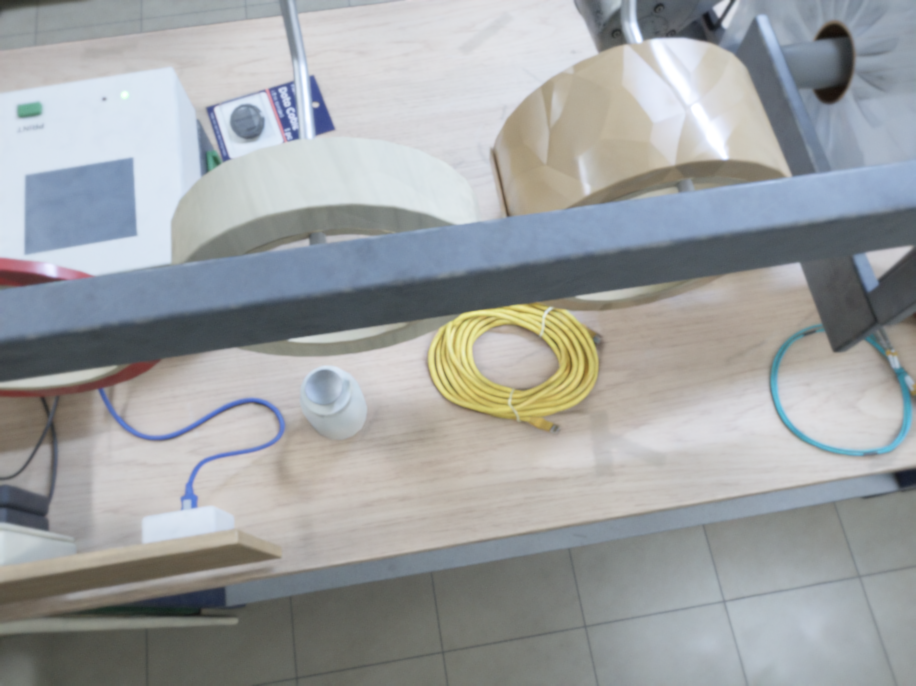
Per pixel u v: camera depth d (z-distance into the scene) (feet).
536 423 2.392
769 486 2.375
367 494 2.361
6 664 4.799
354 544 2.304
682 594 4.975
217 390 2.487
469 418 2.454
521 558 5.058
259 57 3.008
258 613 4.922
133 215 2.135
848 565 5.048
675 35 1.762
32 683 4.759
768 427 2.446
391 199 0.664
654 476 2.385
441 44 3.036
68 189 2.164
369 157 0.676
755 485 2.376
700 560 5.057
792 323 2.584
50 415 2.319
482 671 4.797
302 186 0.649
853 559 5.062
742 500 4.690
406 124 2.889
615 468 2.394
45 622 2.577
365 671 4.794
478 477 2.382
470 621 4.909
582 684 4.771
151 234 2.115
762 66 1.179
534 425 2.400
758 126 0.730
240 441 2.423
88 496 2.355
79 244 2.100
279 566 2.279
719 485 2.375
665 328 2.575
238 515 2.335
